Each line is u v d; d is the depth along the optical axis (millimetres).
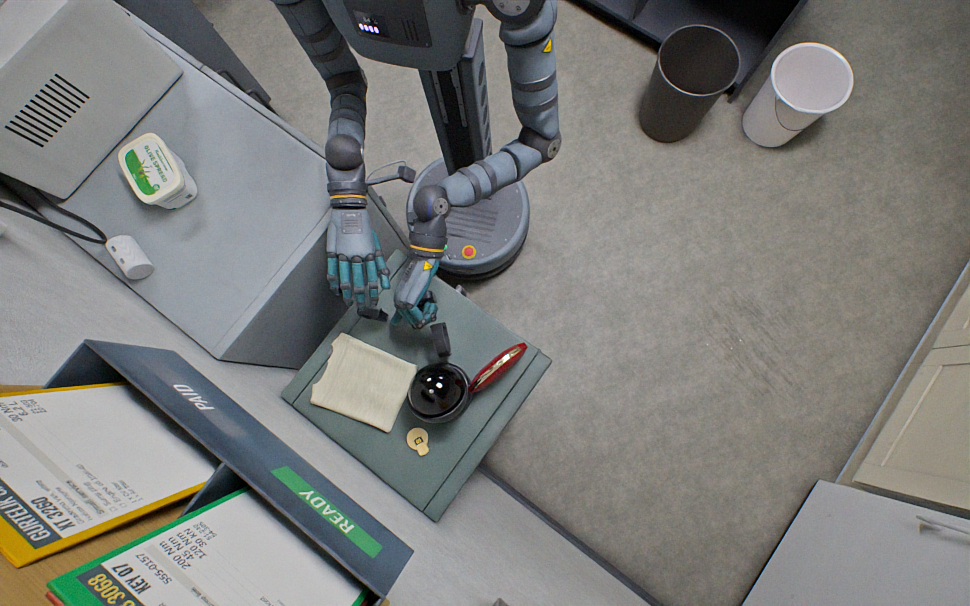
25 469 313
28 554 269
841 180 1717
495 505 1228
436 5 599
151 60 846
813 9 1847
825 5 1848
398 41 668
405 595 540
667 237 1705
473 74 948
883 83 1779
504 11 584
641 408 1601
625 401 1607
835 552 1255
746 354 1619
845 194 1707
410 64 714
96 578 277
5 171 764
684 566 1507
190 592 305
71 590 263
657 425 1588
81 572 274
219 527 366
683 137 1749
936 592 967
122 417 412
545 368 845
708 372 1613
